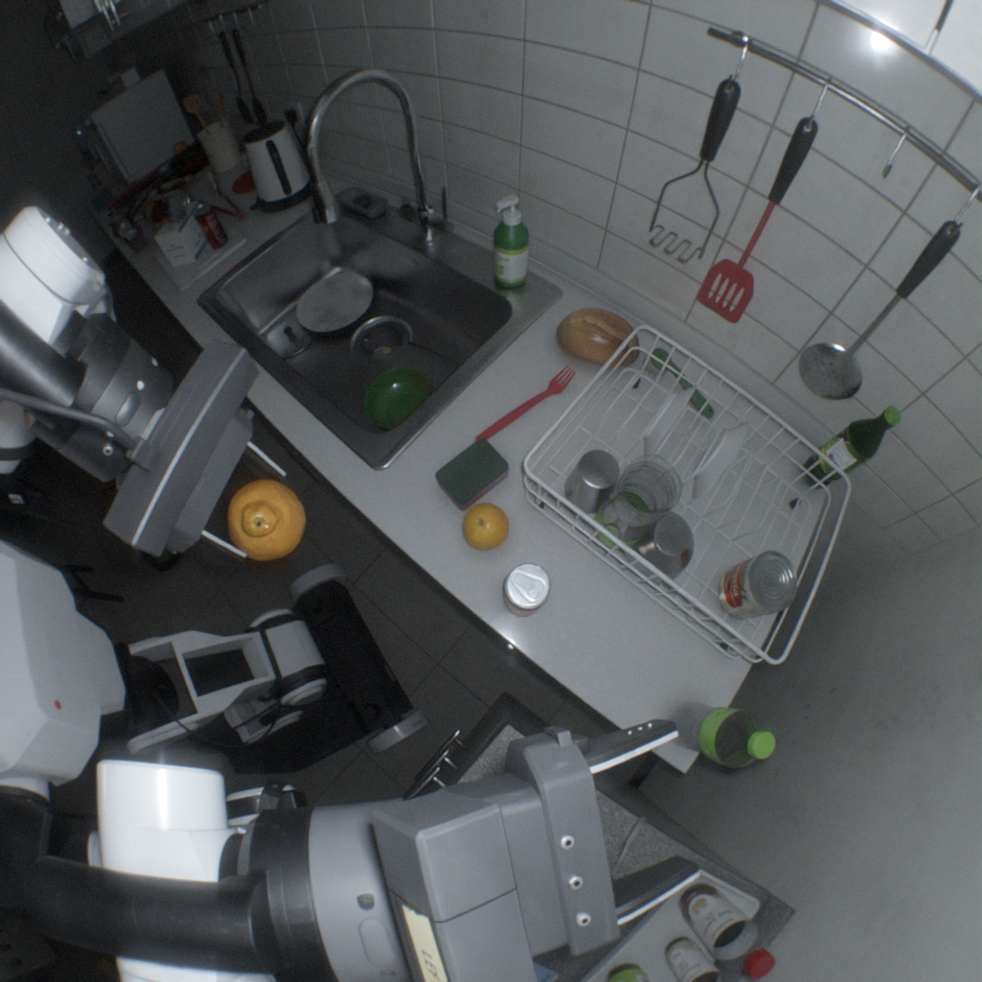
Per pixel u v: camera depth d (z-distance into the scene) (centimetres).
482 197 81.4
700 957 31.6
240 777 115.6
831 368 50.3
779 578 48.9
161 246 81.7
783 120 35.0
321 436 69.0
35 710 21.5
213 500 27.7
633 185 58.2
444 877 7.6
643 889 15.1
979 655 34.8
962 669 36.8
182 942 6.1
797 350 59.6
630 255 70.0
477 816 8.9
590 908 12.9
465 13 46.2
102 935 5.0
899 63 19.1
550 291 81.1
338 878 10.9
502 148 67.7
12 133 101.0
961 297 32.0
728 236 54.1
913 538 62.2
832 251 43.4
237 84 91.4
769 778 64.5
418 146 66.2
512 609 53.0
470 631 138.5
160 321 197.9
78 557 144.1
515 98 56.9
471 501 62.7
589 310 69.5
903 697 46.1
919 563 60.8
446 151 76.0
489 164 72.8
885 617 63.1
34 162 128.0
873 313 44.6
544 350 75.5
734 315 57.3
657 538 53.9
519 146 65.3
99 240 208.0
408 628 138.7
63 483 158.6
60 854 15.7
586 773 15.7
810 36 24.1
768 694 87.2
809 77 26.5
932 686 41.2
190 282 85.6
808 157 36.5
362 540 150.3
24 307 12.8
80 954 61.6
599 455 56.5
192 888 8.0
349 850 12.1
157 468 18.4
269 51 73.1
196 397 20.1
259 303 97.0
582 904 12.9
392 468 66.7
